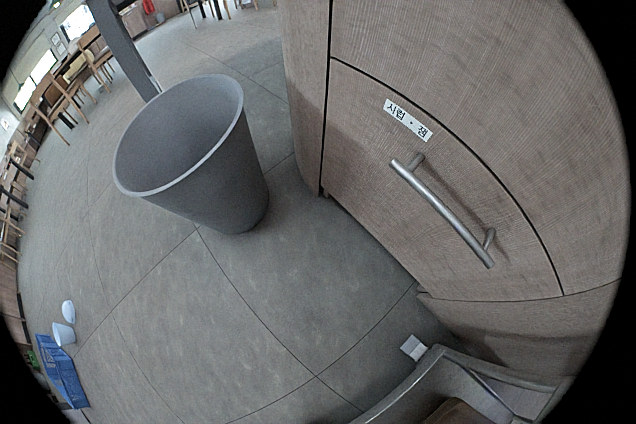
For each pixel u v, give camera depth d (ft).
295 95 1.118
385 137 0.741
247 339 1.477
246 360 1.385
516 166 0.331
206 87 1.151
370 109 0.699
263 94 2.756
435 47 0.334
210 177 0.893
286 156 2.251
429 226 0.854
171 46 4.570
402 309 1.543
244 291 1.668
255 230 1.908
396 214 1.044
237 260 1.789
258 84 2.884
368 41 0.476
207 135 1.583
